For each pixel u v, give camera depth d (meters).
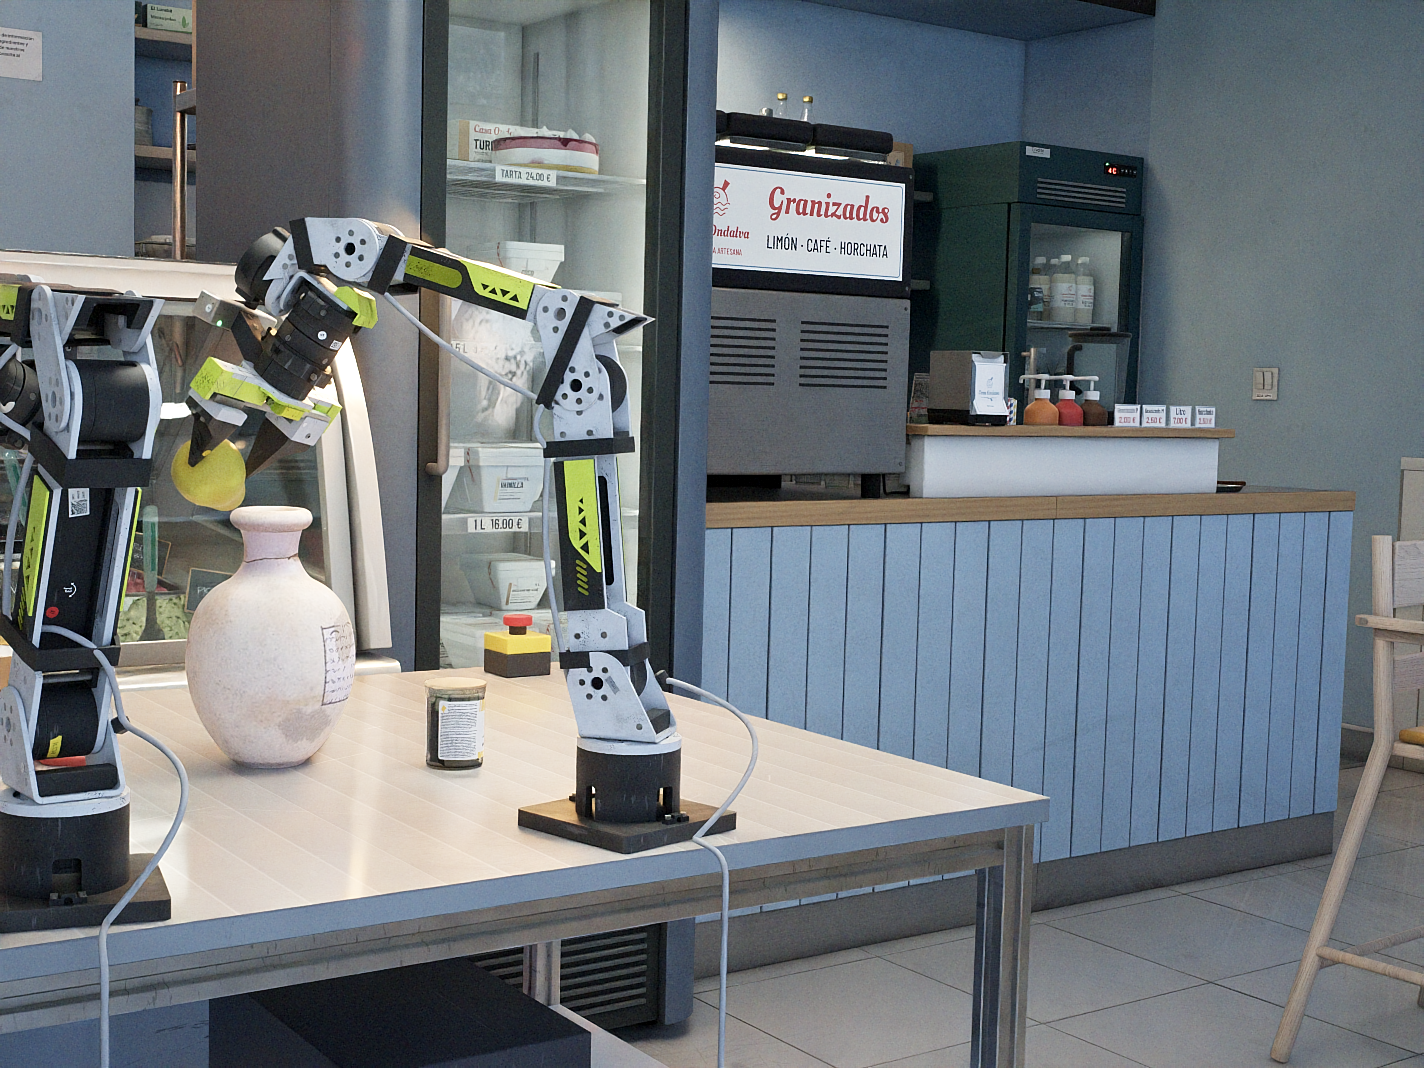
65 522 1.343
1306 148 5.917
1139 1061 3.126
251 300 1.723
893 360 3.691
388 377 2.751
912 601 3.719
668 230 3.014
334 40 2.746
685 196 3.021
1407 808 5.143
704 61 3.024
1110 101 6.586
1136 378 6.495
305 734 1.860
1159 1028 3.294
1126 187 6.404
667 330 3.029
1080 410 4.159
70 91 4.303
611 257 2.970
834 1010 3.343
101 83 4.342
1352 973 3.641
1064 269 6.701
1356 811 3.064
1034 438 3.915
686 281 3.036
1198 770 4.273
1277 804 4.451
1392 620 2.988
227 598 1.840
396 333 2.749
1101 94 6.620
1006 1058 1.847
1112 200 6.369
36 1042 2.394
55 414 1.271
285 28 2.895
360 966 1.437
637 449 3.050
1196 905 4.102
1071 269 6.448
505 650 2.490
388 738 2.051
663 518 3.055
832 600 3.600
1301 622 4.448
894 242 3.667
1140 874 4.197
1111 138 6.587
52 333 1.270
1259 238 6.075
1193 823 4.278
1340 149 5.814
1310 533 4.440
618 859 1.555
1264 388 6.063
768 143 3.562
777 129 3.556
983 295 6.254
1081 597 4.005
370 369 2.748
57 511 1.301
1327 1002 3.459
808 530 3.550
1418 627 2.953
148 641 2.460
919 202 6.413
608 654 1.627
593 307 1.611
